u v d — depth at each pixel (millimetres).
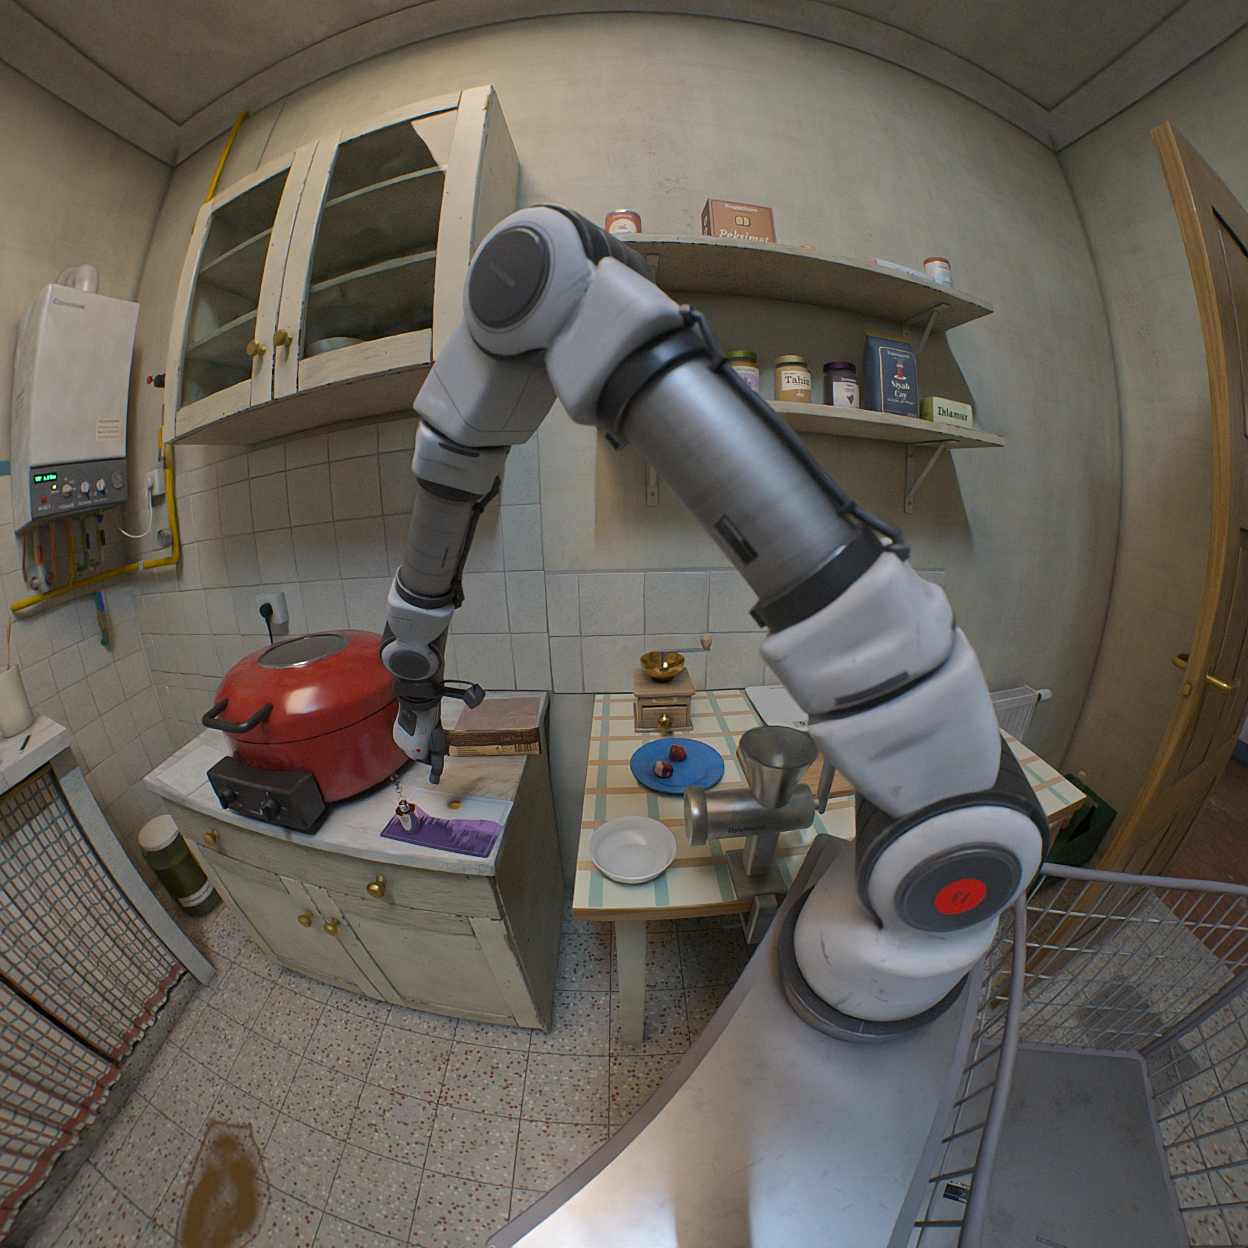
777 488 190
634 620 1013
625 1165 122
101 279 449
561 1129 497
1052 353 791
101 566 812
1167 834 403
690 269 701
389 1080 543
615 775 746
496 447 311
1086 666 1087
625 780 731
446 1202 250
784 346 845
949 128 558
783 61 540
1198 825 608
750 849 483
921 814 176
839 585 182
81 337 400
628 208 749
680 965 976
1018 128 472
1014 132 488
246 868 594
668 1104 171
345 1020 679
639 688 874
